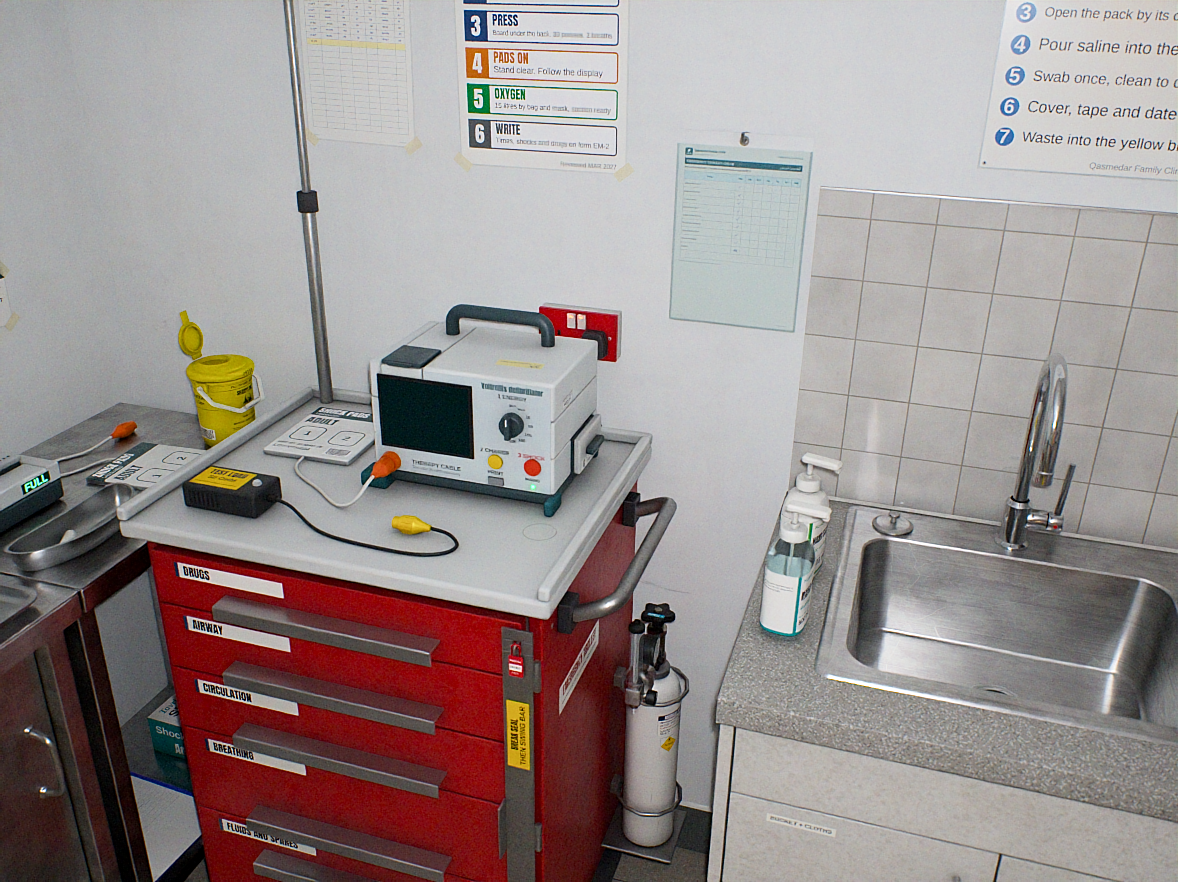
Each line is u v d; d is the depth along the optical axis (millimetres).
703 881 2224
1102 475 1703
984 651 1744
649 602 2080
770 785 1433
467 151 1820
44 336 2014
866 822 1413
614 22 1661
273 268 2036
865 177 1640
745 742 1417
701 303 1785
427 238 1911
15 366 1958
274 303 2068
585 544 1546
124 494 1802
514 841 1608
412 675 1549
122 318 2198
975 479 1770
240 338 2127
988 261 1626
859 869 1444
